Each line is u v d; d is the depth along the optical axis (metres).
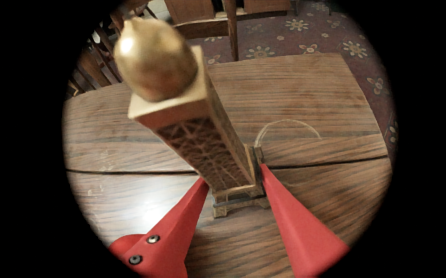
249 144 0.145
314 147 0.133
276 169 0.132
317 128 0.141
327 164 0.130
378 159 0.118
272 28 1.438
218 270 0.102
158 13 1.813
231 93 0.176
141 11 1.192
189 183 0.137
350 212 0.105
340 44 1.208
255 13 1.514
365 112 0.139
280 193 0.053
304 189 0.119
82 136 0.189
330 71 0.169
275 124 0.150
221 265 0.104
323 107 0.150
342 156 0.125
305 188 0.120
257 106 0.163
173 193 0.135
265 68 0.186
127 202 0.137
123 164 0.157
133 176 0.149
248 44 1.367
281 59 0.189
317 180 0.121
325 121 0.143
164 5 1.733
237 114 0.162
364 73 1.030
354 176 0.116
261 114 0.157
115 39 2.020
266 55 1.261
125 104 0.199
